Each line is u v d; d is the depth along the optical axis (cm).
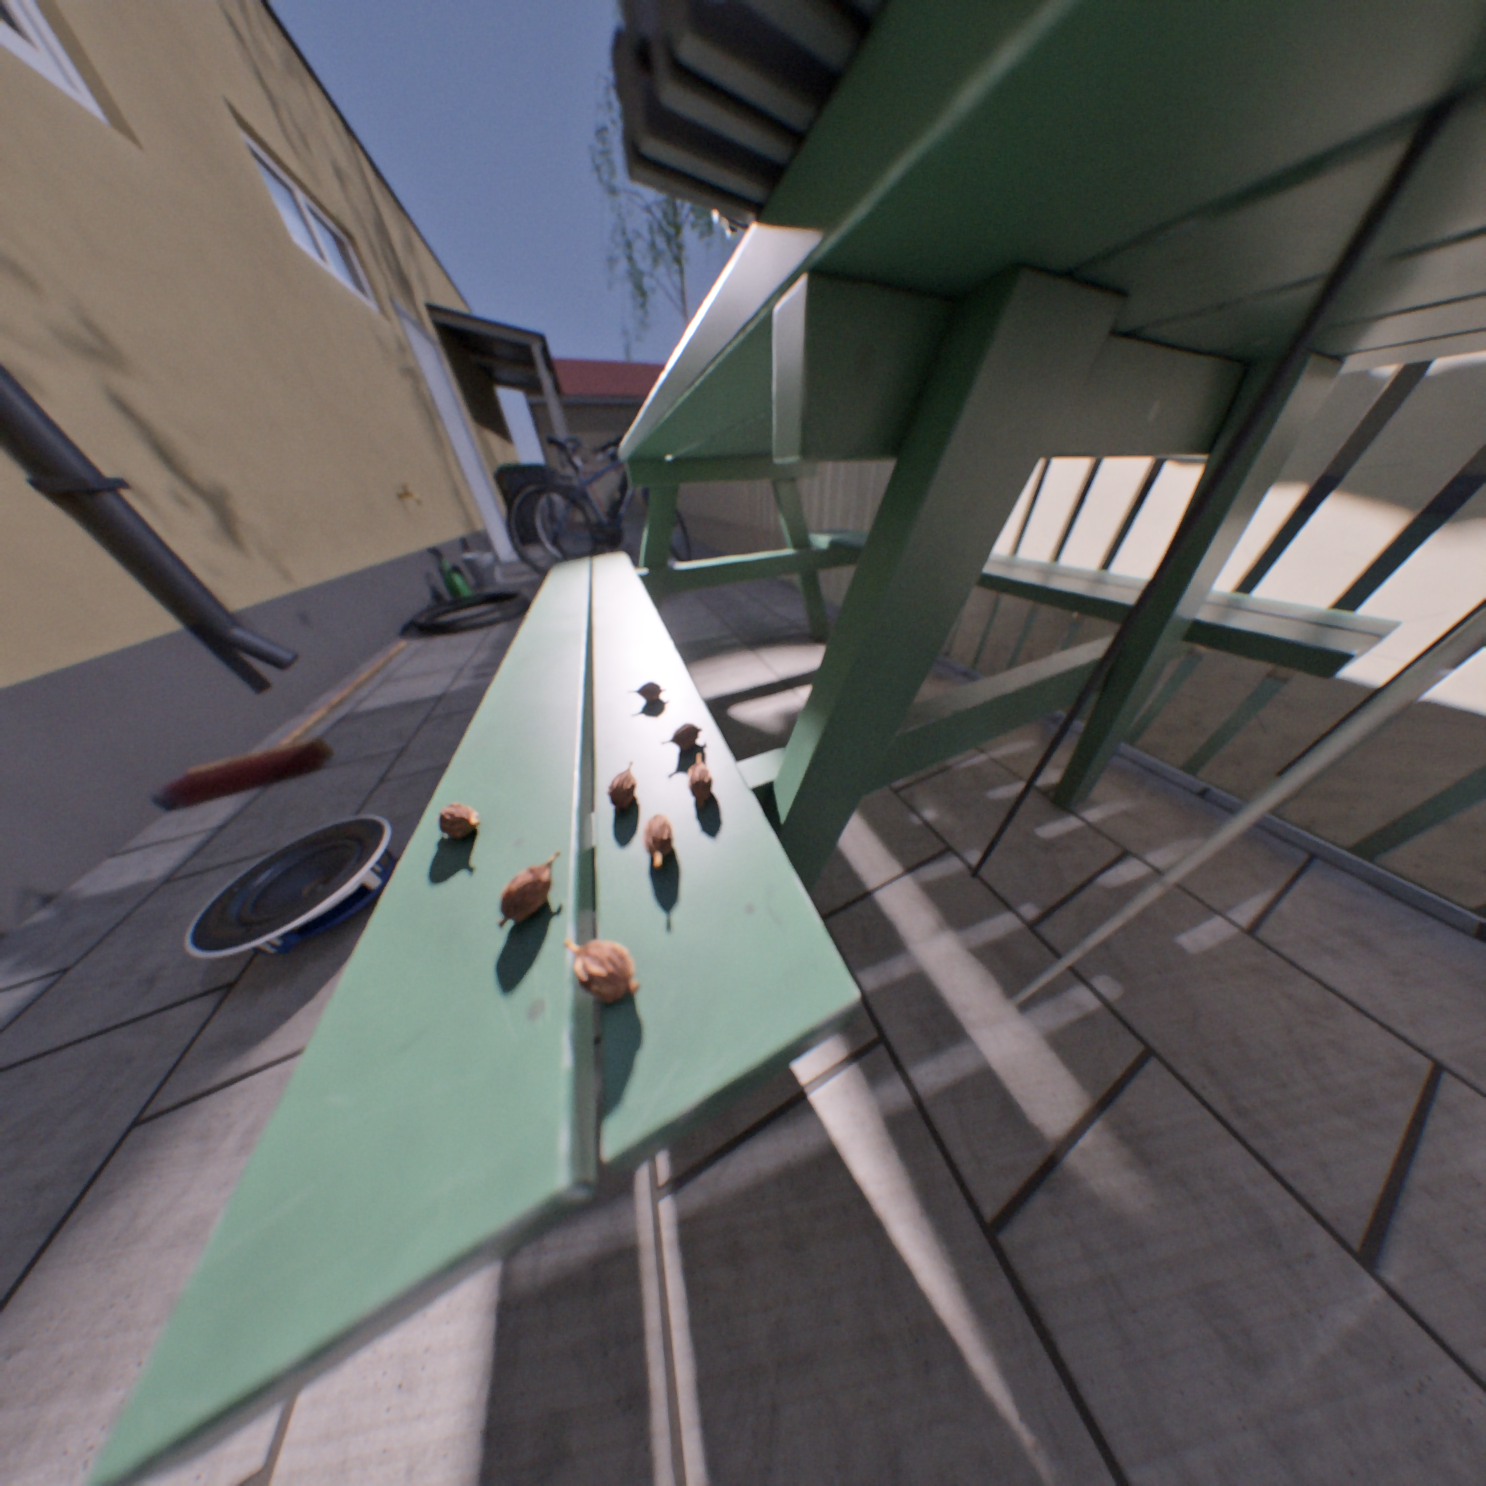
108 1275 33.9
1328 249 14.1
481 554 305.7
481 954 17.1
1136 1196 35.4
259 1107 43.7
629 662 45.4
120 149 114.5
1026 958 53.9
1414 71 7.6
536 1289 32.8
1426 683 8.8
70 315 92.9
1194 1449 25.8
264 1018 51.5
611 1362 29.8
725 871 20.4
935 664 138.9
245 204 162.5
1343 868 62.9
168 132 132.7
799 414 17.4
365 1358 30.2
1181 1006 47.9
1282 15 6.6
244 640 109.0
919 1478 25.7
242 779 95.8
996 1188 36.4
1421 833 53.8
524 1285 33.0
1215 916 57.3
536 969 16.5
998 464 19.4
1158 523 72.5
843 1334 30.4
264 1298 9.7
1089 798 79.3
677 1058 13.7
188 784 88.7
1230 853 66.4
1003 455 19.2
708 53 10.3
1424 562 48.6
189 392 118.8
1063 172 10.1
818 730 25.9
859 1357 29.6
